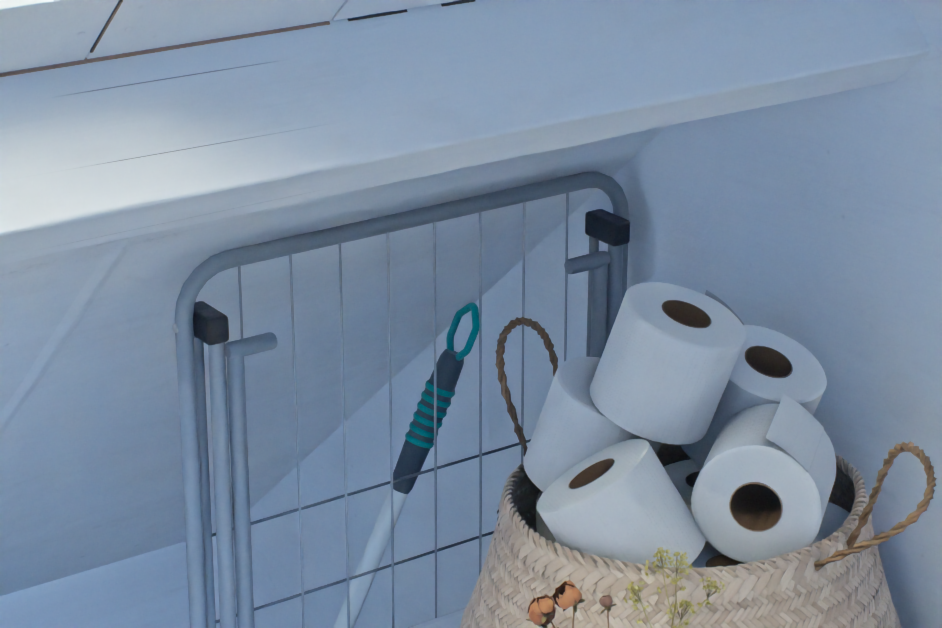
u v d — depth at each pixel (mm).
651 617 1682
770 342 1863
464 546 2554
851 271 1907
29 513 2518
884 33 1757
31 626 2932
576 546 1720
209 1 1401
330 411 2642
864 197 1874
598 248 2132
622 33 1629
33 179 1359
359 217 1958
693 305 1784
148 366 2140
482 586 1823
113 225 1397
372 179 1519
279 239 1894
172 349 2117
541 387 2349
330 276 2098
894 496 1923
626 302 1755
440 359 2080
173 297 1962
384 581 2734
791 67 1694
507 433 2425
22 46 1353
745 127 1983
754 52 1683
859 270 1899
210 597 1985
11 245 1357
